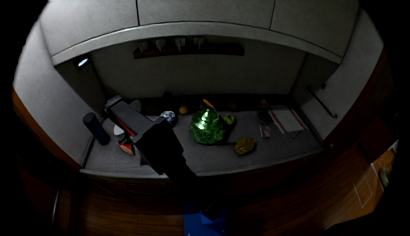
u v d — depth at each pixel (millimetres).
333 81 606
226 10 359
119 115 299
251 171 641
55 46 284
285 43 450
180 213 1171
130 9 307
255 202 1263
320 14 328
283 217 1096
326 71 651
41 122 292
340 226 631
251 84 1000
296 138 789
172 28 386
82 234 729
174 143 294
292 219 1058
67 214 726
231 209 1218
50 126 349
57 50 301
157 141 287
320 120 762
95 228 849
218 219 440
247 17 378
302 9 330
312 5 306
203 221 433
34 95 246
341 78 535
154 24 367
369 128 1446
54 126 375
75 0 199
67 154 447
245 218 1138
